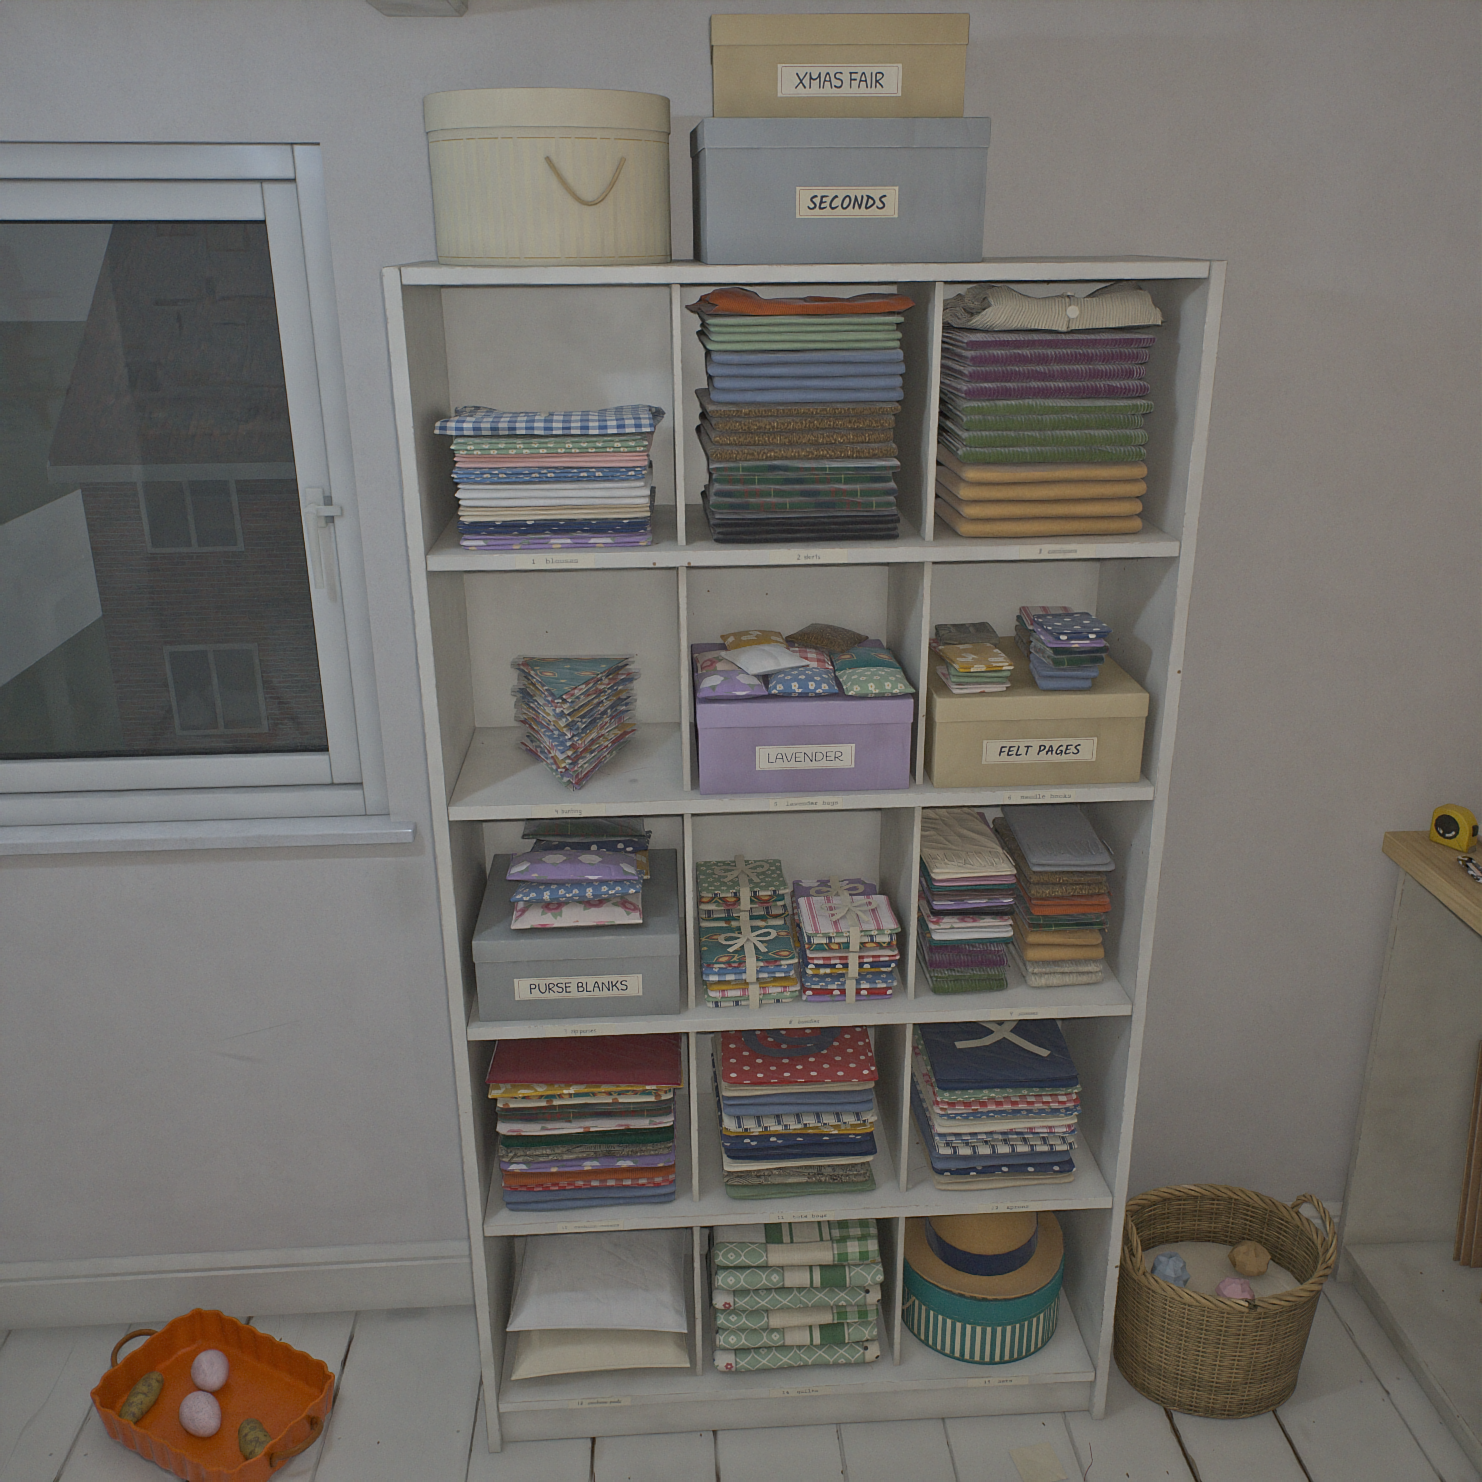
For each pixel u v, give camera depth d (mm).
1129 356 1752
